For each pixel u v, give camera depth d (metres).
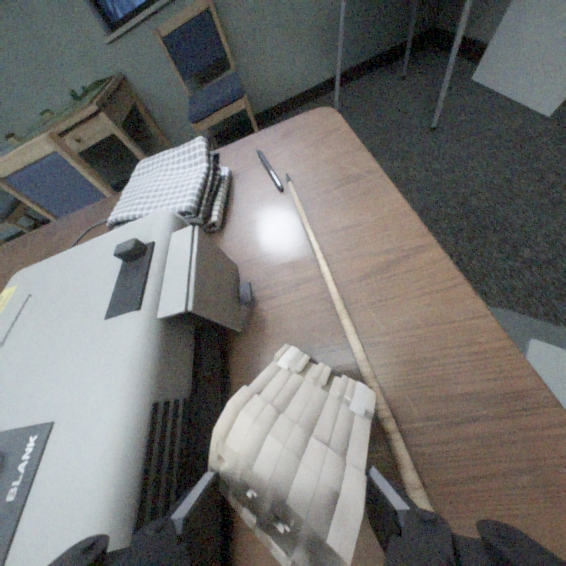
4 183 0.833
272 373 0.133
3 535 0.086
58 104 1.636
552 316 0.671
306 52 1.604
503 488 0.113
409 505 0.075
